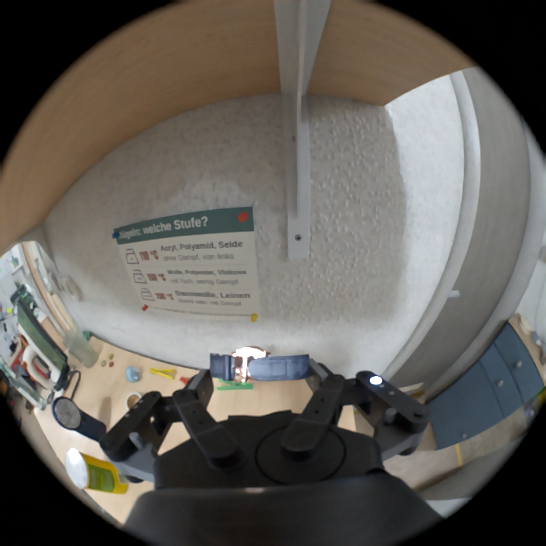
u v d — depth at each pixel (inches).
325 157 4.96
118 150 4.35
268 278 7.81
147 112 2.82
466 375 16.08
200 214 6.19
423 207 5.34
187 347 11.61
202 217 6.25
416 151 4.09
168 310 9.10
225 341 10.62
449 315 16.00
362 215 5.98
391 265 7.02
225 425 2.14
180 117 4.03
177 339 11.18
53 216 5.54
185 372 12.01
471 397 12.13
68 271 8.76
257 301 8.37
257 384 11.43
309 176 5.28
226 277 7.64
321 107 3.87
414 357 21.54
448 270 6.40
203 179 5.57
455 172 3.95
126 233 6.62
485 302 13.58
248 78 2.55
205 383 4.06
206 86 2.58
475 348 17.09
